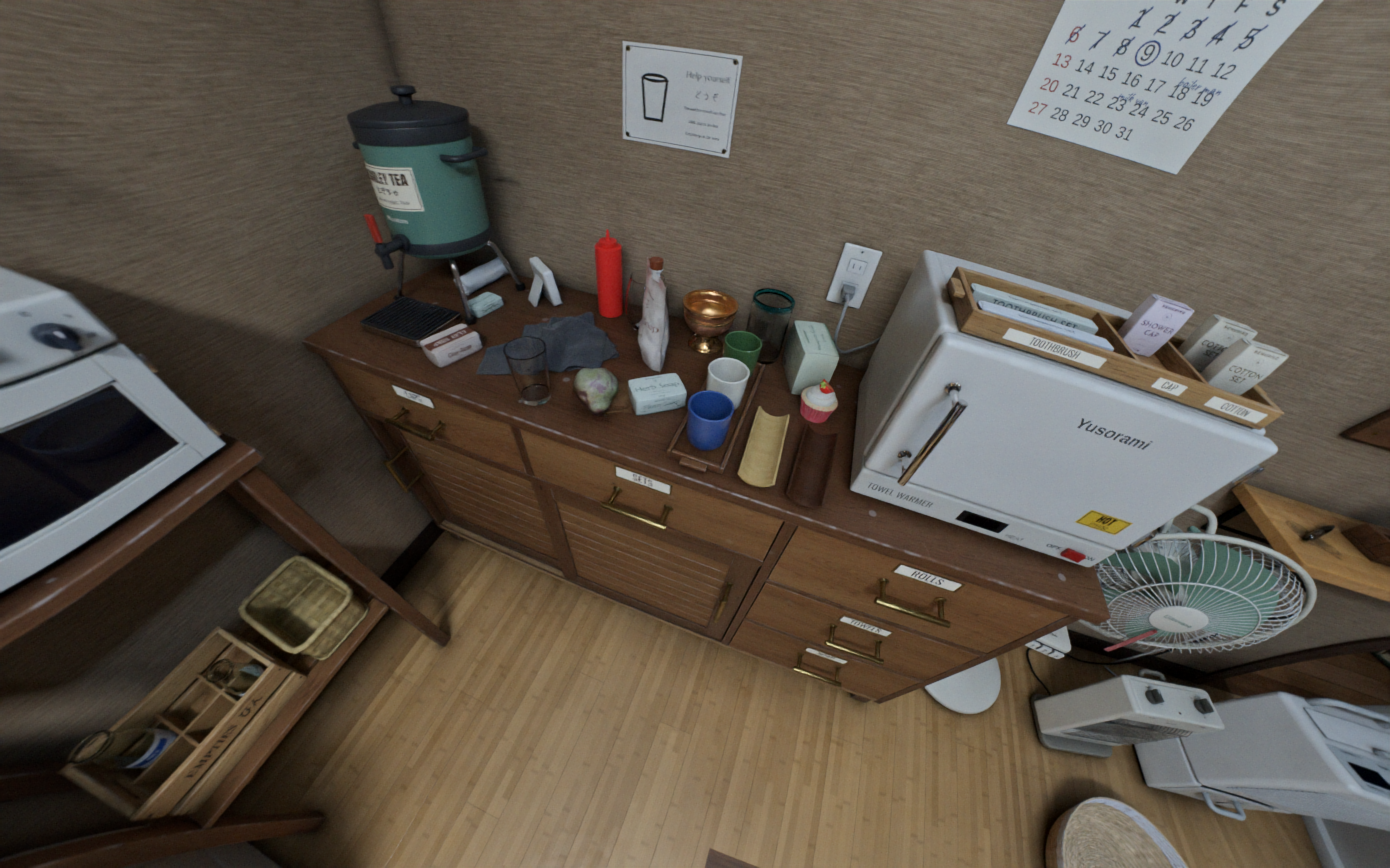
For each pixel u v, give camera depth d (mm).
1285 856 922
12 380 312
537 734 1009
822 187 676
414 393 749
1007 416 445
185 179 518
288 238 683
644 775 975
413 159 632
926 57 514
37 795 519
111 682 587
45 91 396
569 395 718
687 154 709
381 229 852
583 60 651
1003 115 527
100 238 459
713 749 1032
